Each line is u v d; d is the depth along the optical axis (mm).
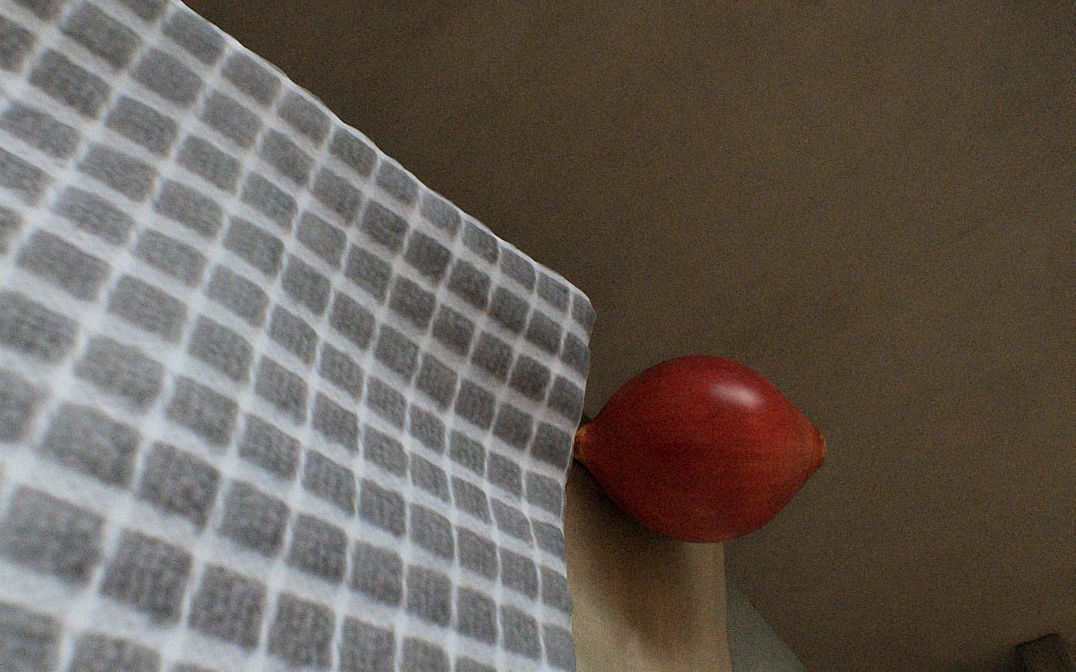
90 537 80
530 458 164
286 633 95
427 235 155
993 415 533
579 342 177
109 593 79
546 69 413
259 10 408
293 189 136
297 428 113
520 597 136
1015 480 569
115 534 82
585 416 319
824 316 495
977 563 631
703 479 250
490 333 161
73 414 85
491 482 151
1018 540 609
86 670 74
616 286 495
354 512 113
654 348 523
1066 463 554
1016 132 411
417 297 150
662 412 258
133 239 106
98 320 95
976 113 407
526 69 414
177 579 86
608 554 274
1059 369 504
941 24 382
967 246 455
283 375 115
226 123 130
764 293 488
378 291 143
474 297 160
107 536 82
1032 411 528
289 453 108
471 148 445
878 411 540
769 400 261
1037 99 400
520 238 479
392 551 116
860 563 644
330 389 125
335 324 133
